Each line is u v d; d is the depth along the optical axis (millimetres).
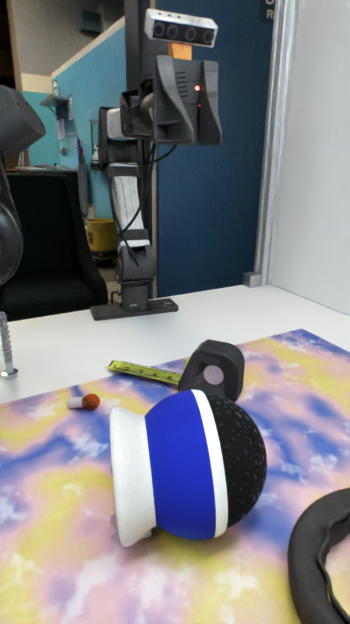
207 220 1556
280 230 1089
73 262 2101
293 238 1051
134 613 308
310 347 763
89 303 1726
